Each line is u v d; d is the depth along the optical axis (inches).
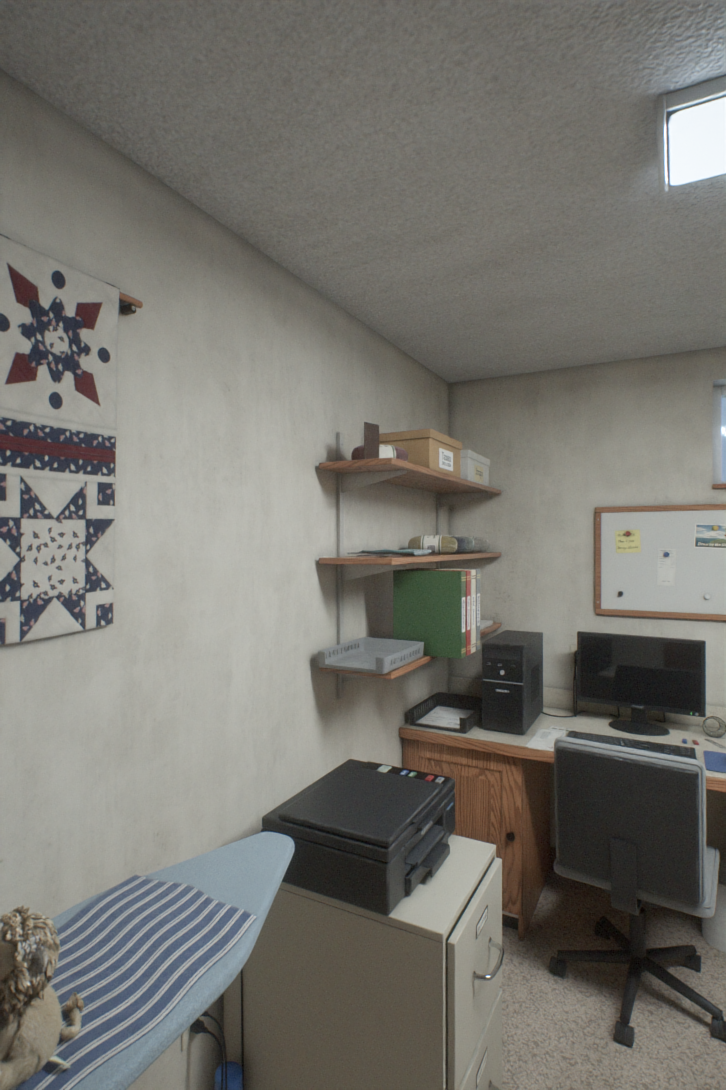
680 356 98.63
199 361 56.03
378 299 77.20
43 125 42.21
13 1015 27.48
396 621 81.44
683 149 43.59
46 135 42.41
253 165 49.77
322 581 75.52
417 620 79.97
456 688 116.34
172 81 40.70
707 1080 65.87
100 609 45.76
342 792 58.61
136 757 49.50
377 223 58.82
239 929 38.64
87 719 45.38
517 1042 70.90
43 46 37.82
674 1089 64.79
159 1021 31.26
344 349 80.51
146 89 41.42
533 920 93.79
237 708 60.90
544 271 69.26
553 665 108.36
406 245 63.18
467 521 115.95
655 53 38.40
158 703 51.60
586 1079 66.01
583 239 61.96
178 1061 53.69
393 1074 49.36
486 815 90.61
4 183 39.76
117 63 39.17
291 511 69.43
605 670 97.32
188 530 54.77
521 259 66.32
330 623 77.28
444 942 47.52
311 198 54.54
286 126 45.11
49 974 28.84
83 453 44.18
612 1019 74.31
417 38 37.25
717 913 86.72
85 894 45.23
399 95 41.99
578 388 106.21
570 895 100.43
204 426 56.62
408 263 67.25
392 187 52.86
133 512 49.22
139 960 35.83
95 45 37.75
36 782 41.76
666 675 92.71
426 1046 47.97
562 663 107.62
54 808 42.97
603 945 87.96
